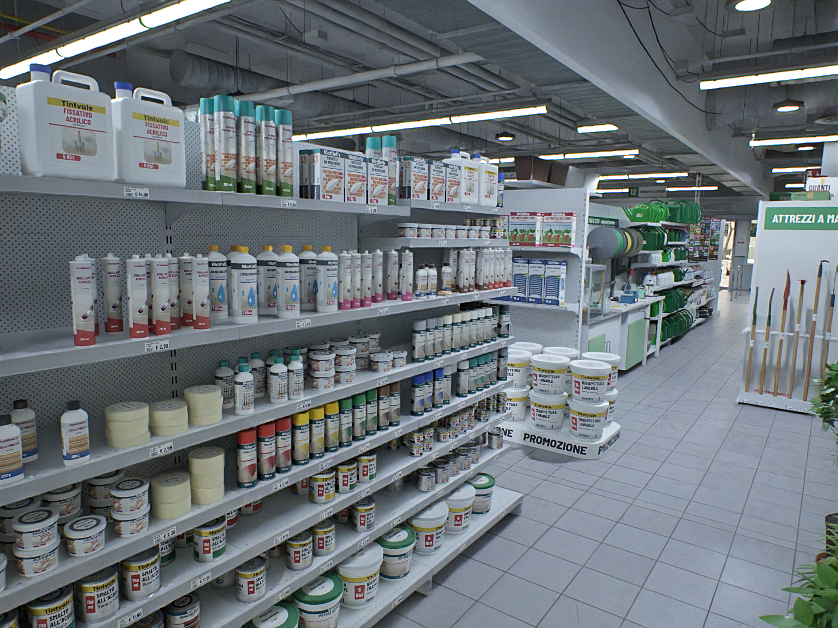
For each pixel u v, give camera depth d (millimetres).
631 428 5269
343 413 2306
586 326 5863
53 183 1416
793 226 6019
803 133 9137
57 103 1423
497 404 3479
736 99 8574
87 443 1491
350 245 2757
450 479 3046
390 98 11520
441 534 2862
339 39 8056
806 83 8074
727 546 3272
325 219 2605
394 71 6152
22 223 1637
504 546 3225
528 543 3261
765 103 8409
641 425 5360
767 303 6227
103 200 1793
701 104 8486
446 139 13112
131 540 1606
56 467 1454
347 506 2337
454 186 2913
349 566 2374
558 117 10233
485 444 3566
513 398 4866
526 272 5736
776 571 3034
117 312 1659
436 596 2767
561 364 4623
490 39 4243
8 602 1361
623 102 5827
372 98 11554
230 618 1921
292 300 2009
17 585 1394
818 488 4066
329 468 2330
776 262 6142
